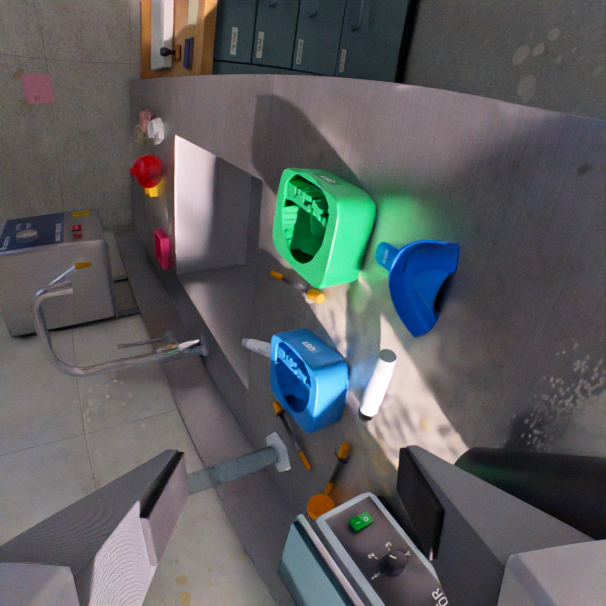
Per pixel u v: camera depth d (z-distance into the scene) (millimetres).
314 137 350
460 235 237
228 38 849
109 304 949
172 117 775
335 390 372
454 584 63
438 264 256
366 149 294
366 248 317
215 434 707
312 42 965
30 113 1122
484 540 55
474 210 223
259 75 415
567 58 782
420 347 288
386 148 275
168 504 84
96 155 1334
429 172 247
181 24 930
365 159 298
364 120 288
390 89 256
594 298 168
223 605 454
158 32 1026
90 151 1313
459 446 268
